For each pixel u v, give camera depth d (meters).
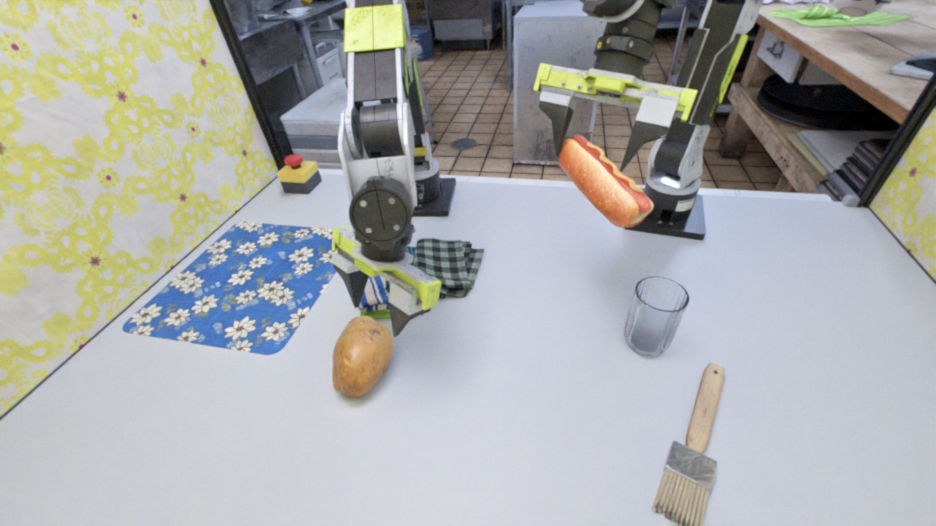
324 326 0.666
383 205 0.407
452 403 0.547
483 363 0.592
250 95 0.948
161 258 0.782
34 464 0.520
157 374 0.615
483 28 4.748
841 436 0.482
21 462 0.524
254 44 2.019
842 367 0.550
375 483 0.476
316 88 2.635
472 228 0.845
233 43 0.874
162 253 0.783
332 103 2.275
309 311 0.694
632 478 0.462
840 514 0.423
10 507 0.482
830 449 0.472
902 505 0.425
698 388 0.540
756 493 0.443
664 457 0.477
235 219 0.930
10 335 0.575
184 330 0.678
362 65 0.476
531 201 0.907
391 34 0.490
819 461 0.463
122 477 0.501
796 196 0.861
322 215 0.919
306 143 2.203
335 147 2.184
